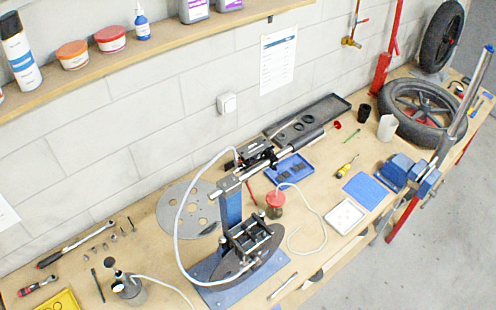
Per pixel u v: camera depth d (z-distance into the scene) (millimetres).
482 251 2046
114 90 976
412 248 2121
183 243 1206
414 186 1300
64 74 728
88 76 722
